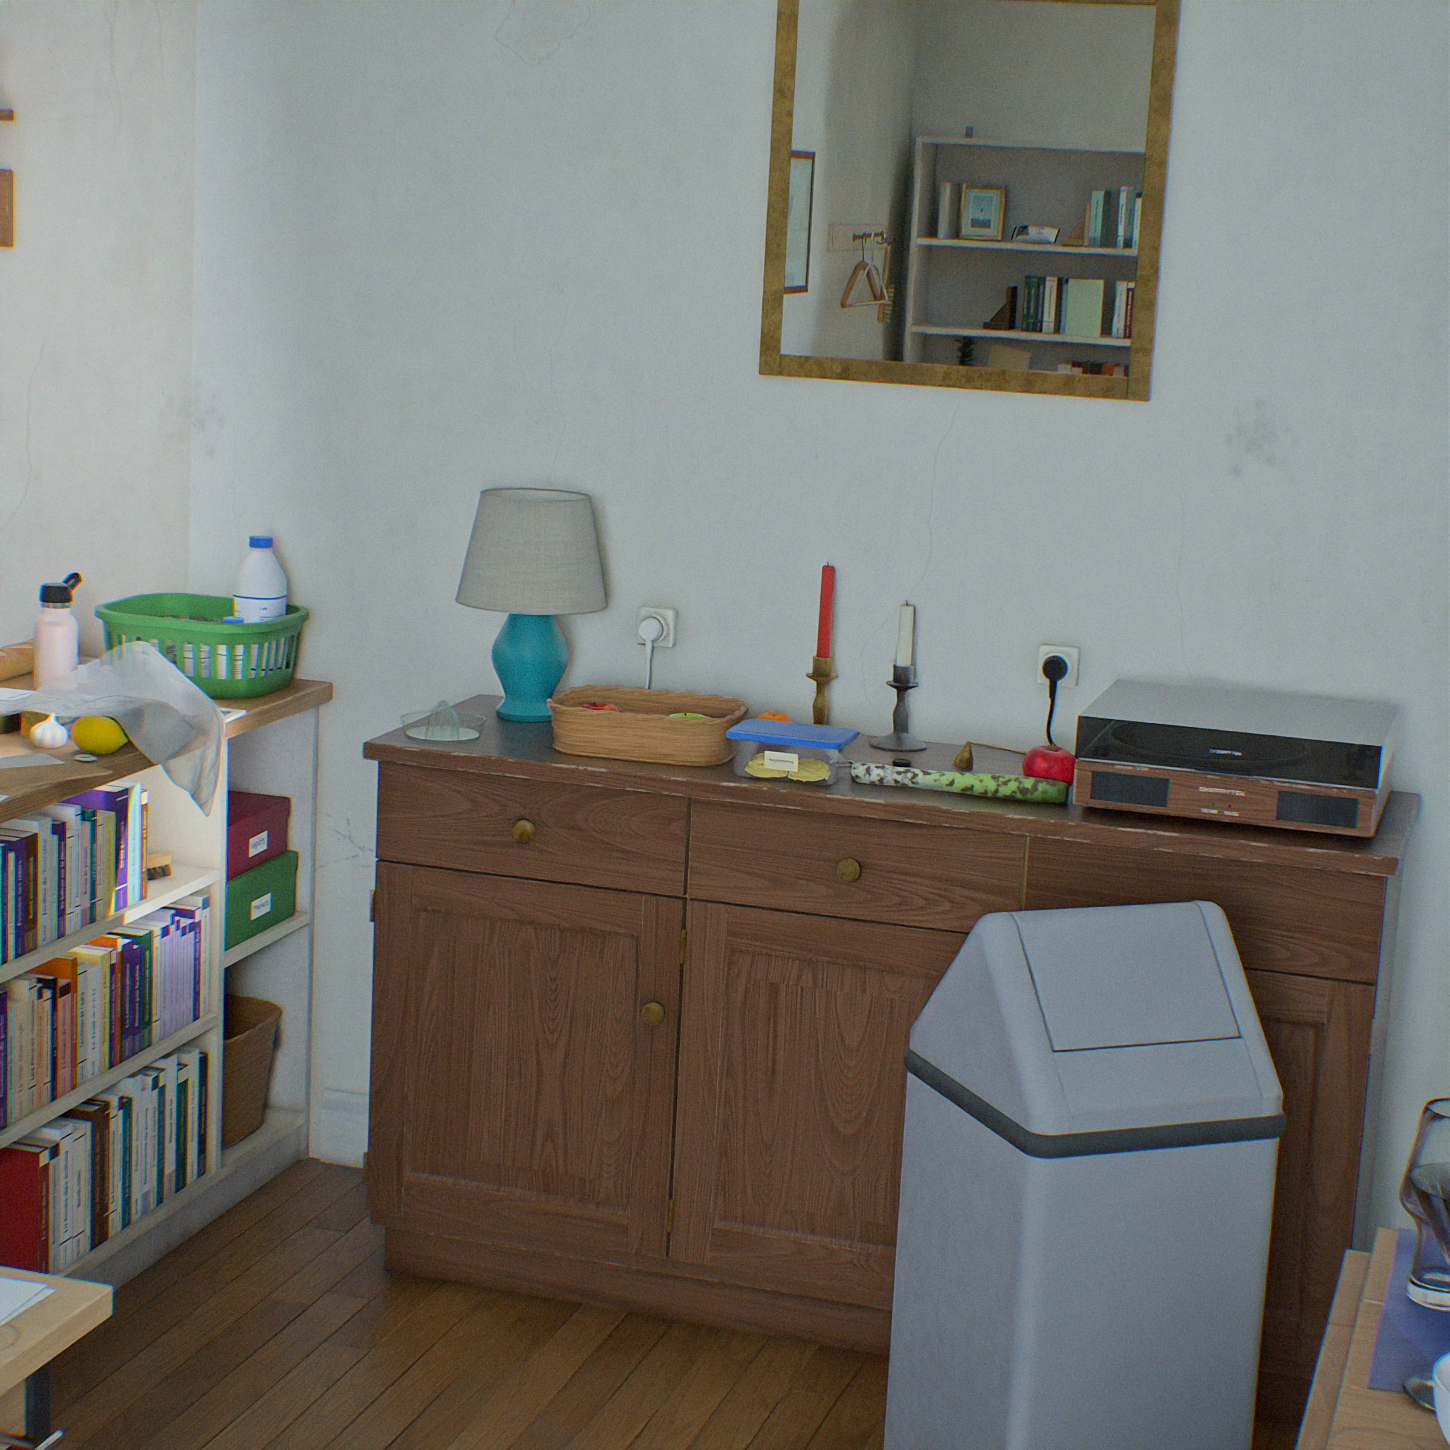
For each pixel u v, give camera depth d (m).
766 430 4.504
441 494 4.686
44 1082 4.068
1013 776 4.081
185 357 4.782
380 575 4.743
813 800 4.069
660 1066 4.231
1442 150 4.133
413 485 4.698
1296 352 4.242
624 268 4.529
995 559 4.429
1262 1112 3.458
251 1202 4.737
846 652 4.526
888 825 4.063
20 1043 3.992
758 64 4.410
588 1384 4.092
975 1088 3.490
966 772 4.262
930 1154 3.613
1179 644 4.366
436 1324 4.276
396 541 4.724
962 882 4.045
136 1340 4.165
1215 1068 3.452
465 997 4.309
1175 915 3.552
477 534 4.423
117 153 4.757
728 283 4.482
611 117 4.494
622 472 4.587
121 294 4.798
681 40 4.439
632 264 4.524
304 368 4.721
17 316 4.863
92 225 4.792
